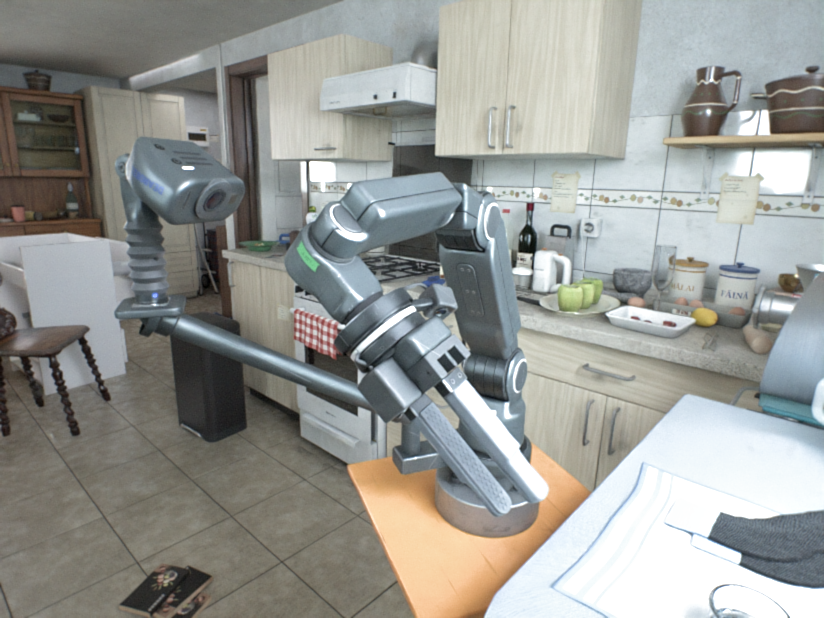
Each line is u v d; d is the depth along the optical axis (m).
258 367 0.551
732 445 0.709
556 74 1.560
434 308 0.433
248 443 2.382
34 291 2.714
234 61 3.343
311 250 0.368
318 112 2.361
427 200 0.411
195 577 1.530
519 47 1.628
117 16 2.861
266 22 2.948
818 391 0.810
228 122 3.496
